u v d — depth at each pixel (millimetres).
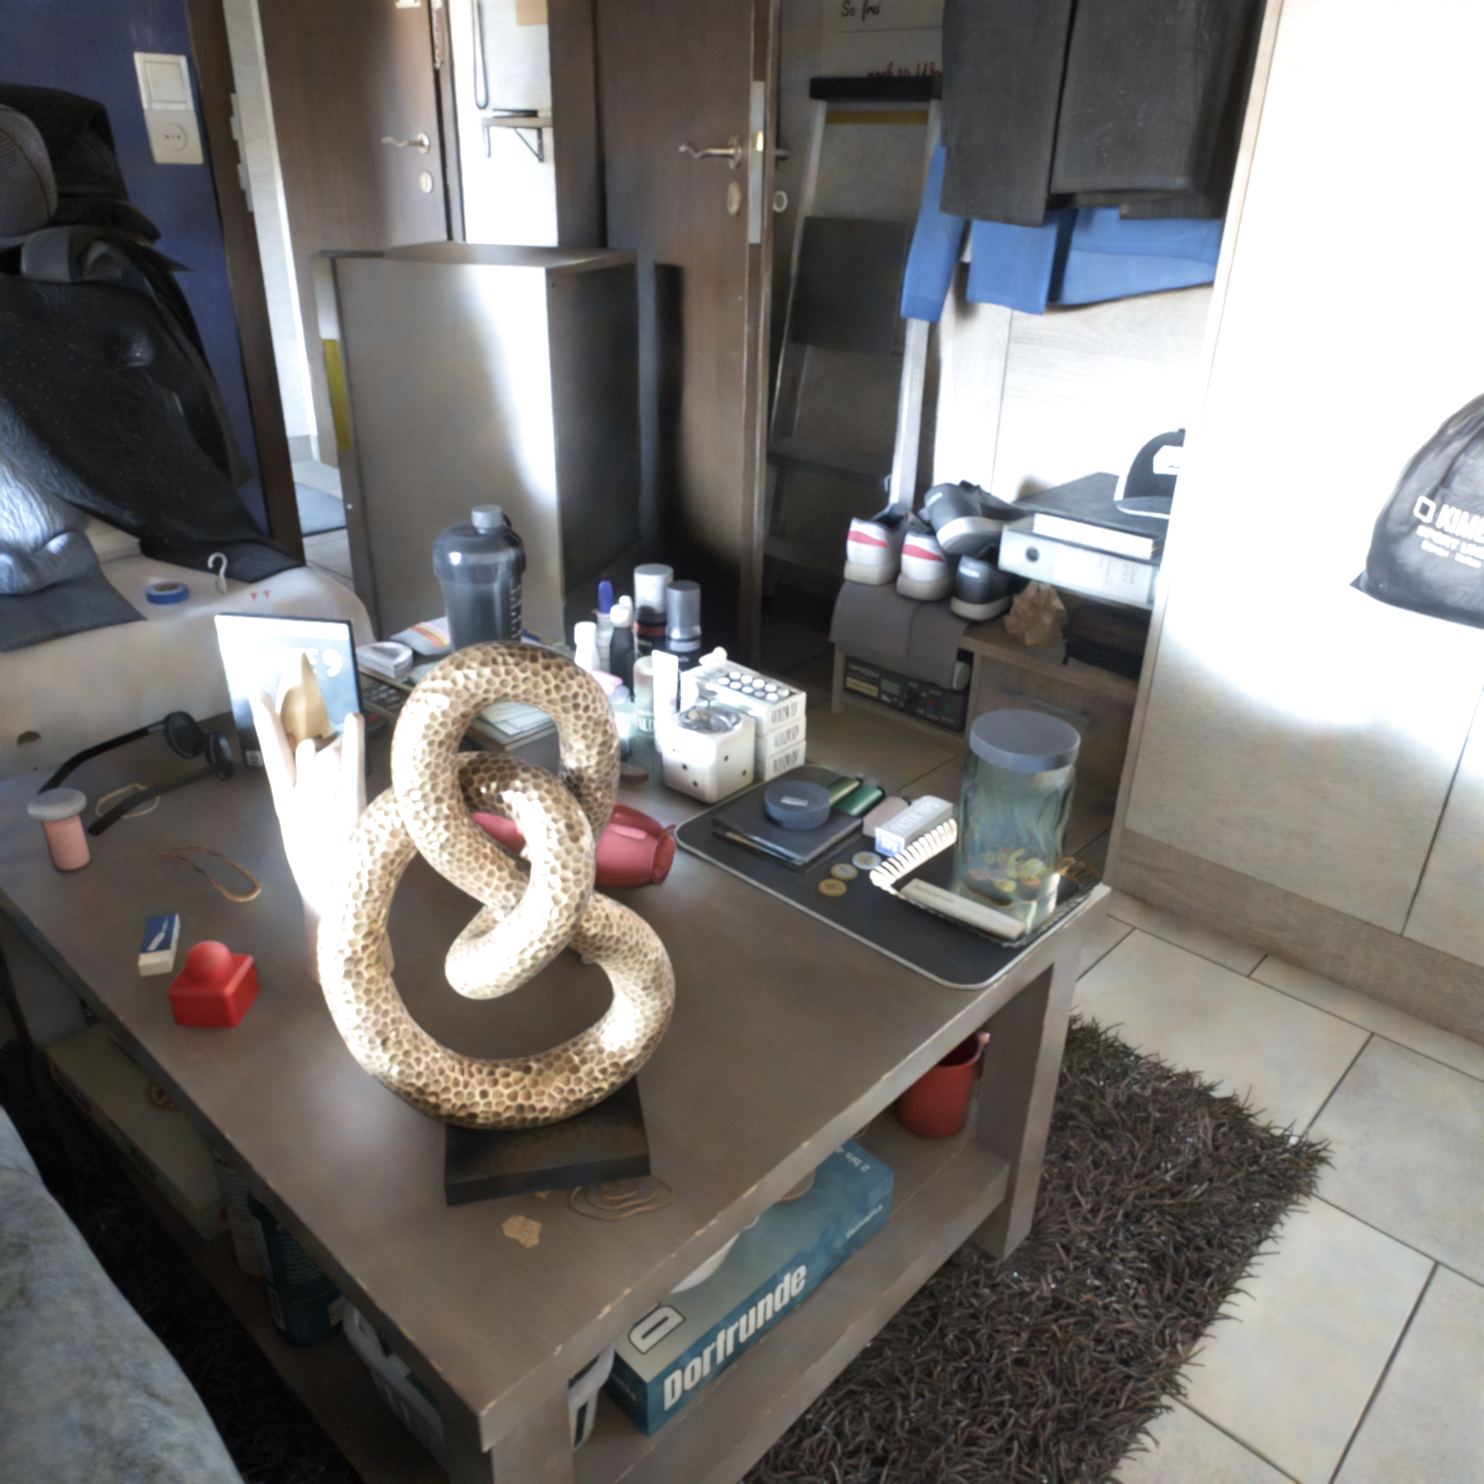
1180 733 1723
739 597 2250
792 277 2502
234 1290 1027
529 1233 718
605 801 689
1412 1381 1135
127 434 1647
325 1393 945
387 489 2273
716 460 2254
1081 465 2256
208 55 1979
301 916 1006
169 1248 1231
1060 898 1047
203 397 1740
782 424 2647
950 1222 1111
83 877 1051
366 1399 941
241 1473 1004
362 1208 732
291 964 947
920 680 2244
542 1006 908
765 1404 945
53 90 1751
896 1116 1232
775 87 1870
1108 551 1938
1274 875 1693
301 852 879
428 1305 672
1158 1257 1250
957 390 2383
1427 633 1455
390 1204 735
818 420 2683
